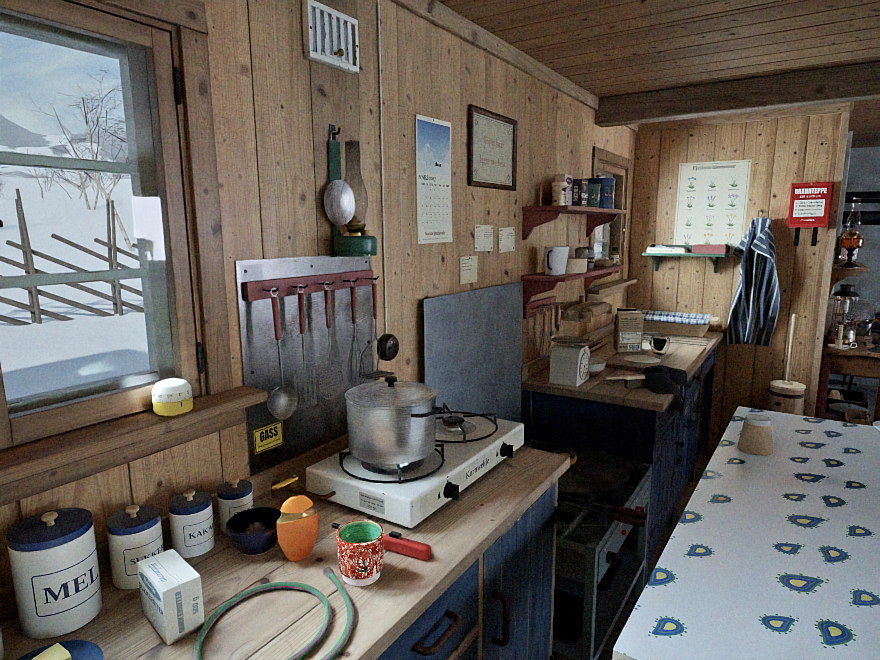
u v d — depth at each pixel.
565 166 2.849
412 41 1.718
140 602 0.971
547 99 2.590
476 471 1.393
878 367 3.390
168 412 1.083
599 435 2.442
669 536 2.805
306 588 0.991
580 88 2.867
